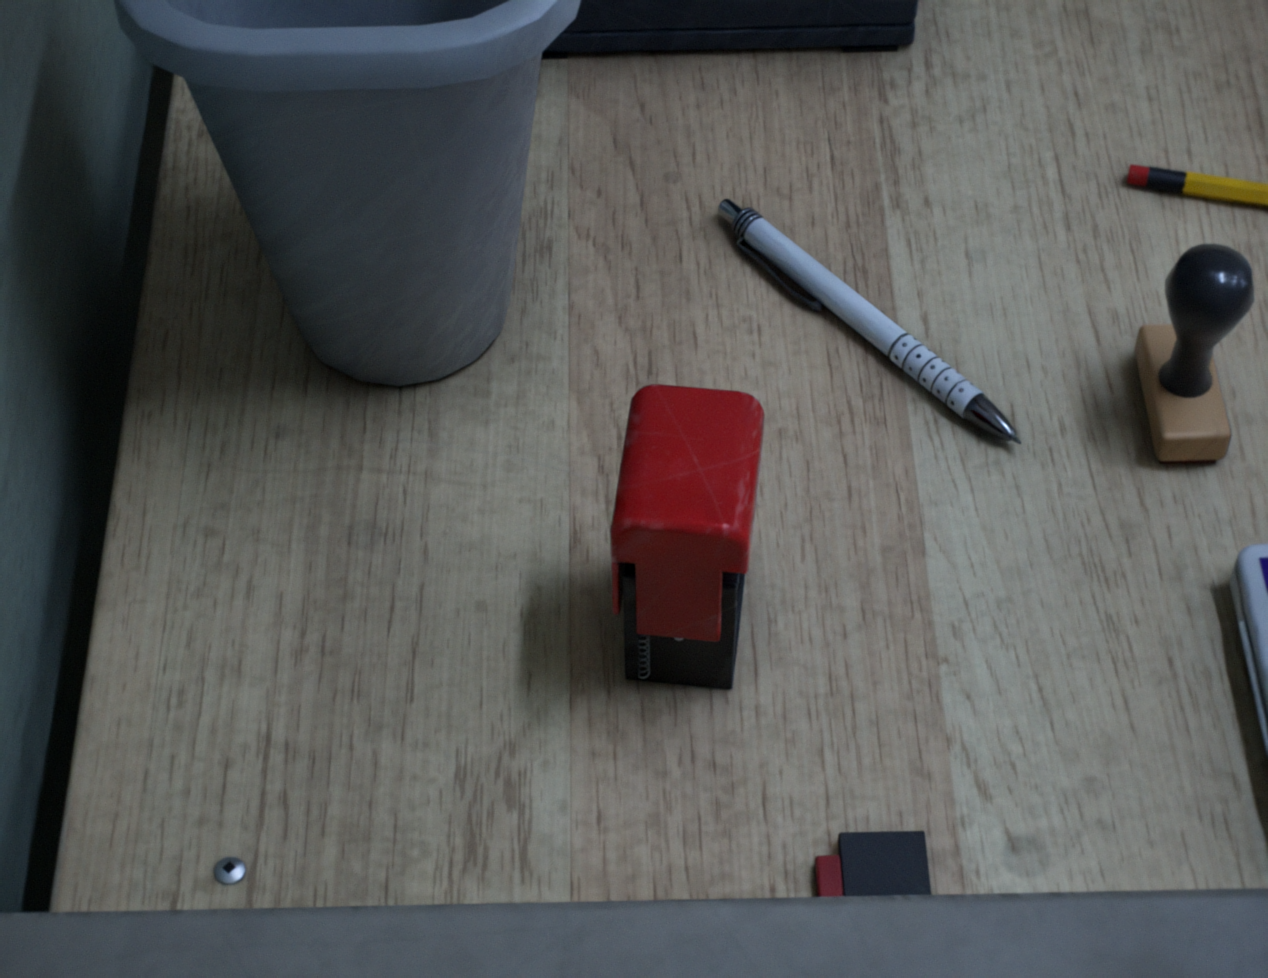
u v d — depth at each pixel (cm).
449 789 66.3
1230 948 46.4
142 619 70.1
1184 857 64.5
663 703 67.9
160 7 61.3
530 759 66.8
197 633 69.7
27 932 47.0
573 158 81.9
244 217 80.4
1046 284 77.8
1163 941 46.5
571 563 71.1
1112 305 77.2
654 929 46.8
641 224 79.8
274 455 73.9
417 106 63.2
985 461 73.2
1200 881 64.1
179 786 66.5
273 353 76.5
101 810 66.0
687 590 63.7
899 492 72.5
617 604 65.2
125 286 85.6
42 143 73.6
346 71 60.6
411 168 65.5
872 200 80.4
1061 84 83.8
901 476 72.9
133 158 87.5
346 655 69.1
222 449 74.0
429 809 65.9
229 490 73.0
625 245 79.2
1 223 68.5
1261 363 75.5
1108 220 79.6
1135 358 75.7
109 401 82.5
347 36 60.5
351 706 68.0
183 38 60.5
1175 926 46.7
